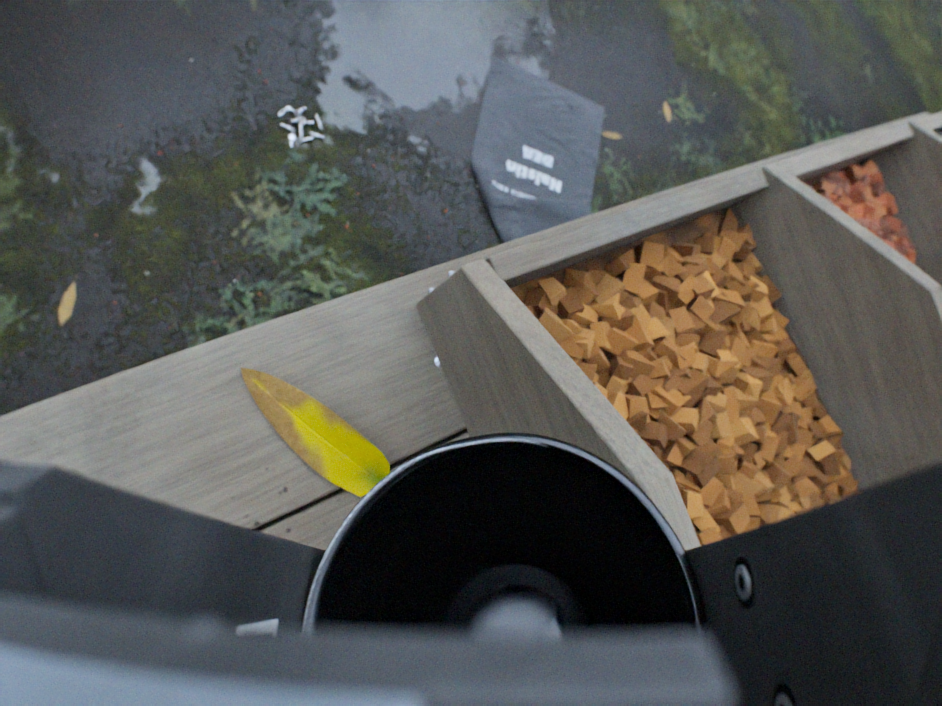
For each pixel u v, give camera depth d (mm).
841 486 452
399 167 1383
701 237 457
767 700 75
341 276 1278
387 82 1413
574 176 1579
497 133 1508
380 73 1410
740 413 424
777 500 416
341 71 1370
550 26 1655
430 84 1459
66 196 1086
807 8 2254
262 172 1252
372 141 1368
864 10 2477
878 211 590
